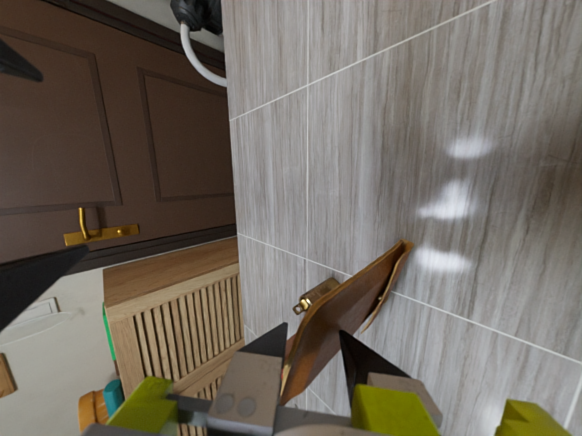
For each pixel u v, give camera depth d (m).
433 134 0.193
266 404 0.070
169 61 0.859
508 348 0.177
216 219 1.114
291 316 0.403
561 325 0.153
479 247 0.181
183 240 0.991
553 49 0.138
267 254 0.433
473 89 0.169
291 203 0.353
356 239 0.271
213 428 0.065
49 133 0.659
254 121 0.396
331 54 0.257
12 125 0.607
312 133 0.297
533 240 0.157
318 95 0.280
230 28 0.408
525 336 0.168
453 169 0.186
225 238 1.171
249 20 0.362
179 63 0.885
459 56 0.172
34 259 0.077
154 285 0.671
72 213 0.722
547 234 0.152
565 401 0.158
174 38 0.846
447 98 0.182
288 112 0.326
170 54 0.858
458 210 0.188
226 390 0.074
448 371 0.214
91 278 0.784
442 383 0.220
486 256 0.179
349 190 0.267
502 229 0.169
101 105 0.732
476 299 0.188
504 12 0.151
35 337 0.703
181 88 0.905
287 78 0.317
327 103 0.272
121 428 0.063
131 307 0.600
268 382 0.078
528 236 0.159
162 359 0.693
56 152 0.676
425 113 0.195
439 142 0.191
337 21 0.245
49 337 0.727
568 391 0.156
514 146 0.157
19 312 0.070
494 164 0.167
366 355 0.114
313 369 0.145
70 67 0.670
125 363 0.610
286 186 0.356
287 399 0.153
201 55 0.941
